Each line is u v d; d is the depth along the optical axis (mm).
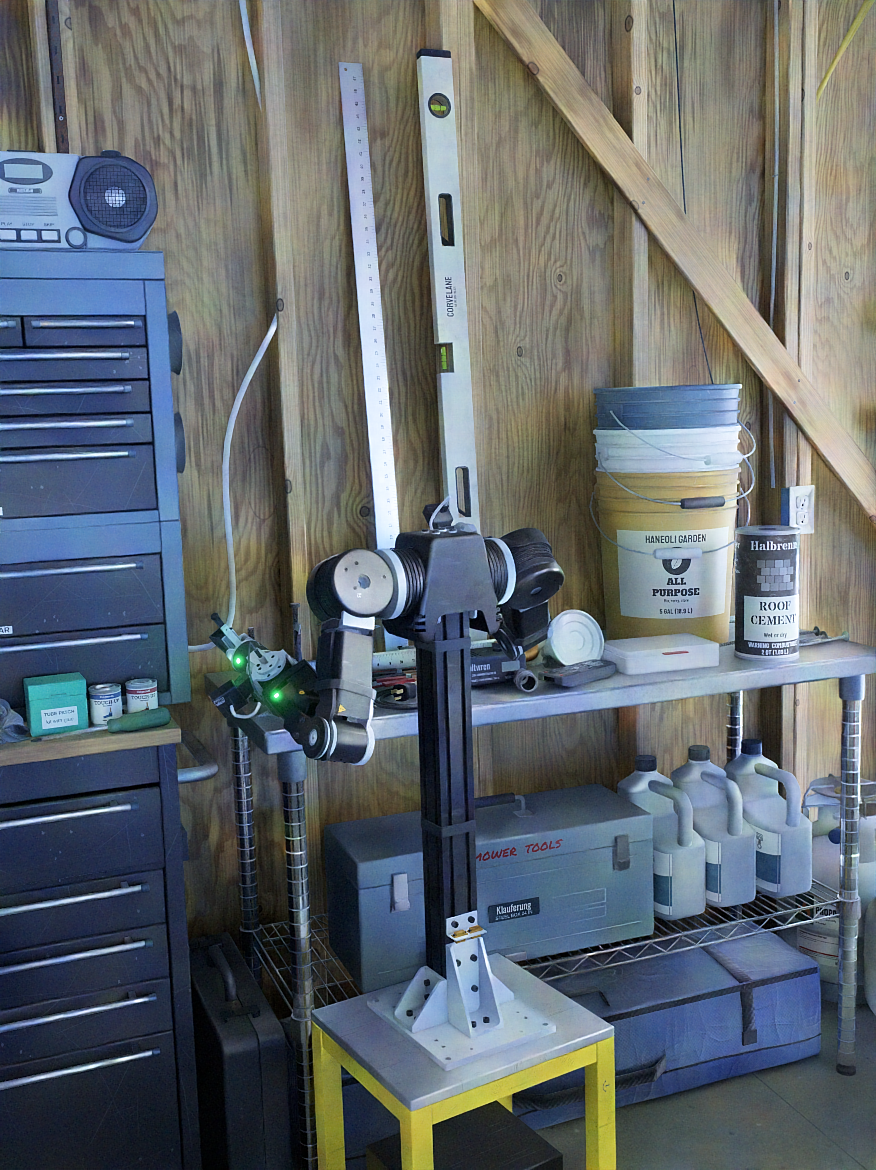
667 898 2477
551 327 2787
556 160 2740
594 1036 1895
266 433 2576
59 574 1979
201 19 2427
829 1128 2442
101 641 2013
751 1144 2398
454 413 2534
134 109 2402
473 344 2626
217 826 2644
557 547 2862
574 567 2885
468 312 2613
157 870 1973
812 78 2853
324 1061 1979
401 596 1774
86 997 1956
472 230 2594
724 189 2907
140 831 1932
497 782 2881
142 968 1983
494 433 2768
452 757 1875
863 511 3054
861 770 3280
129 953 1972
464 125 2558
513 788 2899
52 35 2238
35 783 1885
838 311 3069
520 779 2903
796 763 3085
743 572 2425
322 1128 2002
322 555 2655
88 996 1957
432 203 2499
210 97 2451
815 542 3132
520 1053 1844
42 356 1925
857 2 2976
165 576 2068
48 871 1887
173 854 1978
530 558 1894
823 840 2991
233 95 2467
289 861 2106
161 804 1962
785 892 2576
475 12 2630
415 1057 1842
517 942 2331
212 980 2295
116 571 2037
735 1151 2377
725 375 2972
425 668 1871
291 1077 2389
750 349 2862
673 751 3052
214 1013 2171
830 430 2974
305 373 2591
